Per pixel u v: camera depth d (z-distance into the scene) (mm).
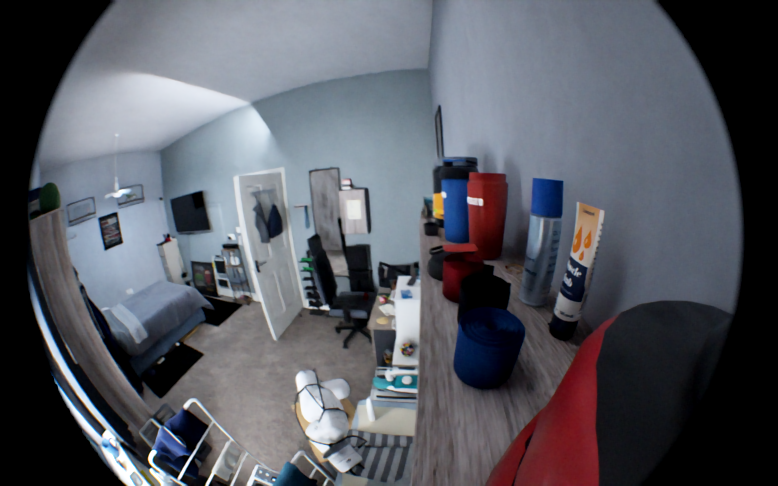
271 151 2690
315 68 1968
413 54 1827
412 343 1263
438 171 639
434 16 1061
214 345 2204
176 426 391
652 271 97
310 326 2813
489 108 540
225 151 2775
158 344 1660
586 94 160
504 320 169
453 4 578
